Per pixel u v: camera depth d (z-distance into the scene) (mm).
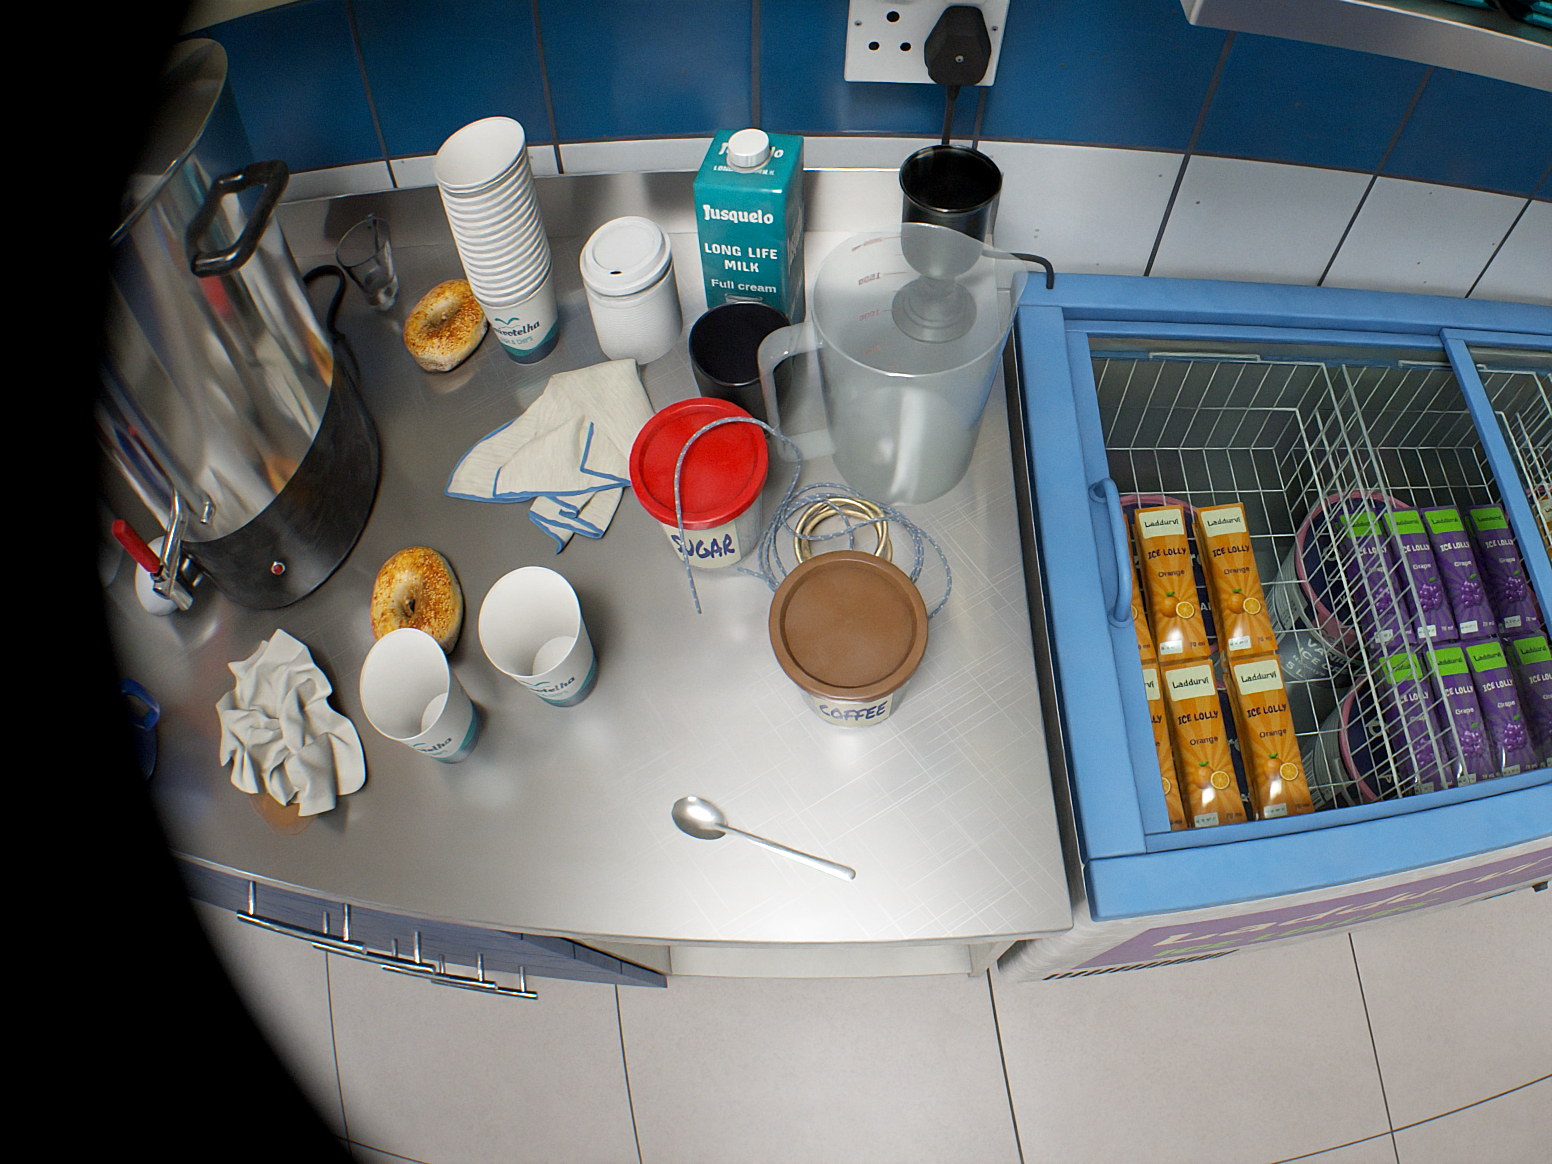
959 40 691
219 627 499
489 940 653
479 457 665
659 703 625
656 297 730
